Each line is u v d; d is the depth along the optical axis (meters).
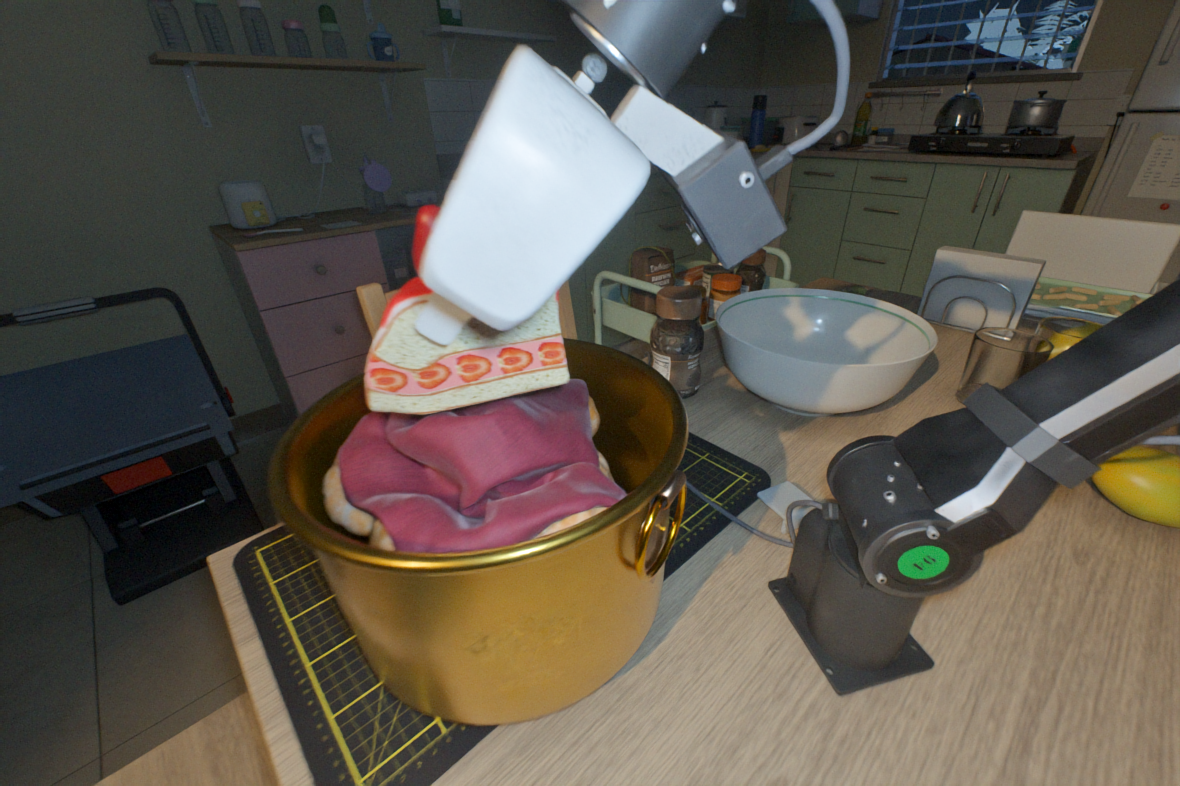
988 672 0.347
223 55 1.371
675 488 0.263
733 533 0.465
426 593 0.230
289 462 0.278
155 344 1.209
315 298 1.582
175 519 1.444
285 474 0.265
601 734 0.317
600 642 0.285
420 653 0.257
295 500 0.249
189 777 0.551
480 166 0.140
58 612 1.262
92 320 1.520
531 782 0.295
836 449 0.576
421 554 0.213
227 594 0.415
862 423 0.622
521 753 0.308
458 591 0.228
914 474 0.300
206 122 1.534
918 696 0.334
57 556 1.424
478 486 0.268
